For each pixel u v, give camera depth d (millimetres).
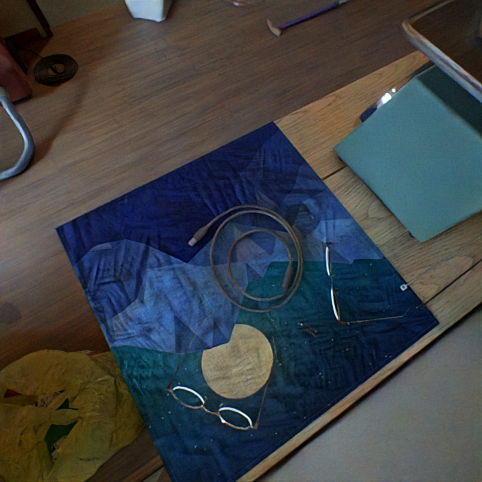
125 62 1677
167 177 553
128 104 1573
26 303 1200
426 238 488
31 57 1669
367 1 1925
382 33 1823
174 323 462
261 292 483
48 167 1424
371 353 455
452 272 505
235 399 427
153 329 458
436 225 455
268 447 408
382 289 490
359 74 1698
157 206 532
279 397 430
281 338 459
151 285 482
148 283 483
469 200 387
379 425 358
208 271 493
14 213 1336
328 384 438
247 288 485
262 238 516
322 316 472
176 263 496
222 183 552
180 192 543
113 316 463
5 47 1497
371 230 528
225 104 1593
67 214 1342
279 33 1760
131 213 525
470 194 381
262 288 485
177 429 412
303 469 370
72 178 1407
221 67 1686
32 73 1628
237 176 558
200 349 450
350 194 553
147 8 1729
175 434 410
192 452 403
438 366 404
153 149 1479
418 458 268
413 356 486
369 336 464
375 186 523
